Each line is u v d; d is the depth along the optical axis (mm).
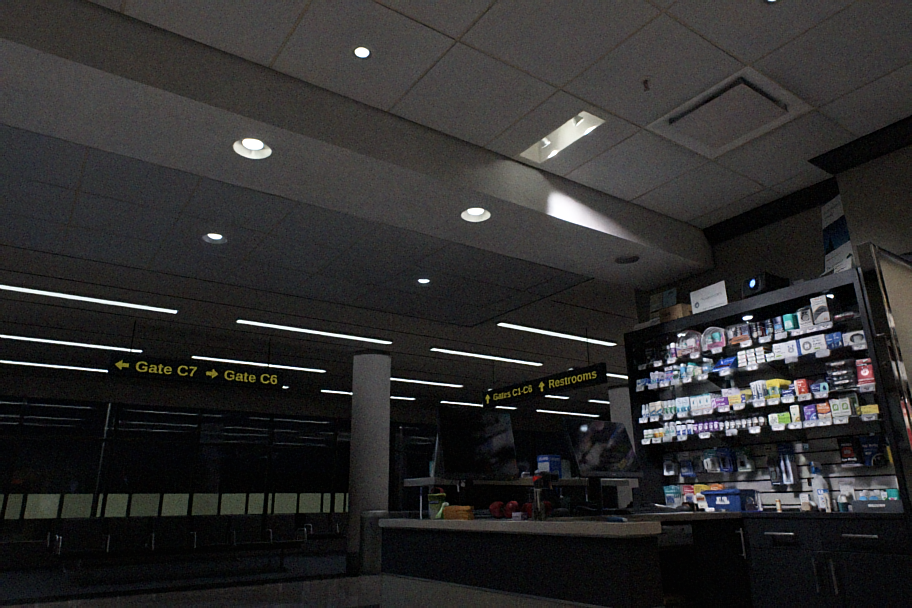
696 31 2709
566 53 2822
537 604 2273
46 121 2770
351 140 3053
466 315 6696
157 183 3888
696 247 4563
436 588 2795
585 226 3907
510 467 3427
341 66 2882
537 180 3757
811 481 3811
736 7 2574
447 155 3390
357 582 8477
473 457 3267
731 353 4386
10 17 2315
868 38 2760
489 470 3311
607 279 4840
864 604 3212
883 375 1078
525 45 2769
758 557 3694
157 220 4385
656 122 3353
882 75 3010
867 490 3414
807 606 3432
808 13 2612
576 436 3766
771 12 2604
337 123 3031
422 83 3007
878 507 3256
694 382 4591
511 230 3947
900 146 3412
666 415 4469
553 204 3783
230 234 4627
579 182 3958
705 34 2721
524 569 2358
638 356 4804
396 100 3138
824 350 3586
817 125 3395
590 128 3408
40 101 2634
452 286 5802
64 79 2503
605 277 4796
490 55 2834
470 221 3805
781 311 4030
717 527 3691
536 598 2279
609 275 4755
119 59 2506
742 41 2766
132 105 2670
